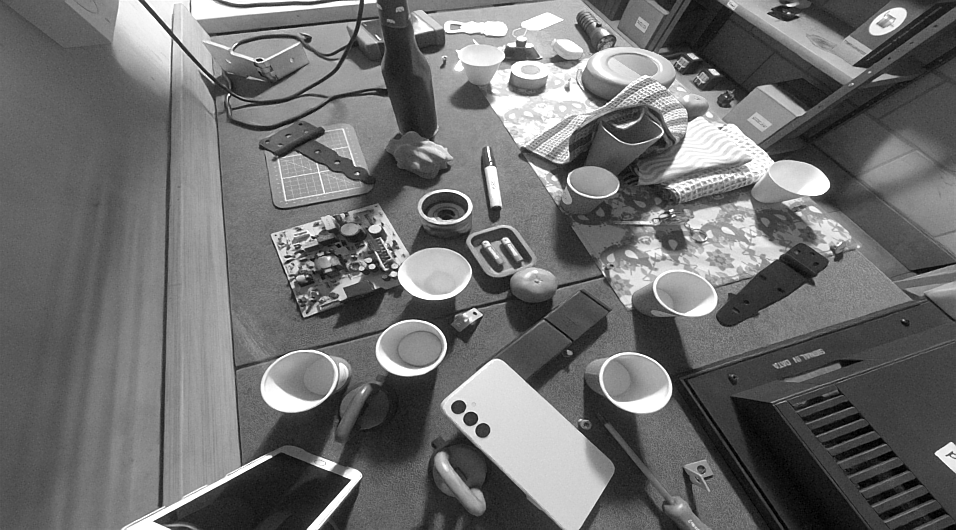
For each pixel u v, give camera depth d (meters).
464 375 0.327
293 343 0.337
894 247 1.302
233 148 0.465
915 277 1.141
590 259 0.396
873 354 0.314
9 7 0.274
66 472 0.195
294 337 0.340
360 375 0.324
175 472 0.237
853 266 0.403
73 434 0.206
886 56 0.940
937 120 1.089
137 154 0.350
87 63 0.332
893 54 0.927
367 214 0.393
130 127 0.356
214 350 0.314
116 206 0.300
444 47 0.602
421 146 0.438
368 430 0.298
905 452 0.252
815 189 0.407
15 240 0.215
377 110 0.513
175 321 0.290
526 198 0.438
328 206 0.422
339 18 0.647
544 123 0.509
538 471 0.265
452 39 0.616
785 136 1.254
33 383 0.197
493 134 0.495
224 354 0.325
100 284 0.258
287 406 0.263
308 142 0.469
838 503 0.243
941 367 0.283
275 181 0.435
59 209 0.250
